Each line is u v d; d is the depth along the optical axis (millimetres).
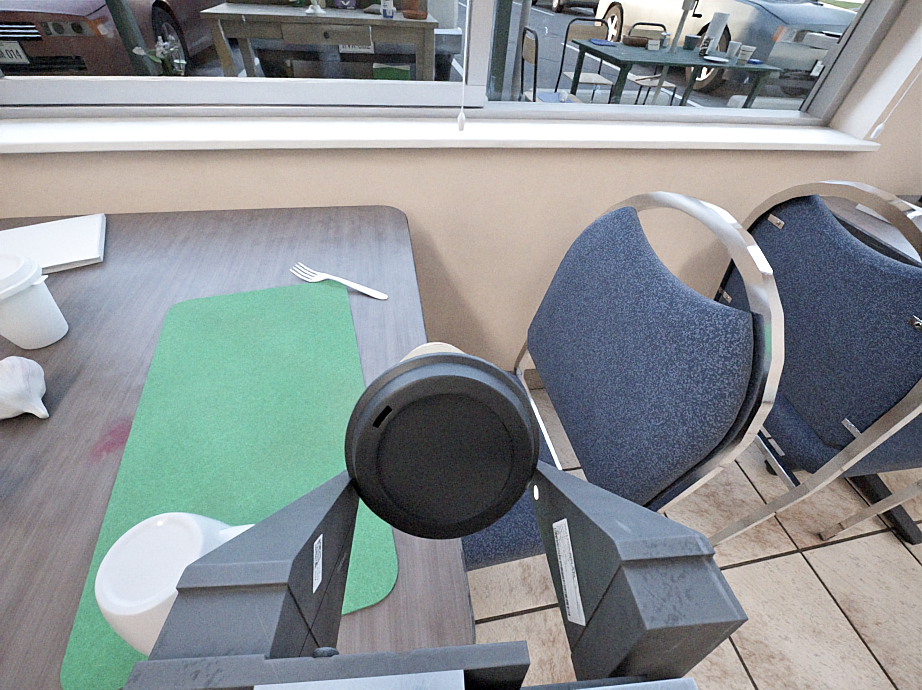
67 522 327
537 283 1066
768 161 921
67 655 264
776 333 388
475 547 596
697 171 907
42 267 553
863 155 955
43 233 614
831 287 632
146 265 590
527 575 984
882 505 924
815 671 870
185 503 343
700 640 92
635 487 514
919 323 512
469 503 162
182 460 371
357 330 516
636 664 99
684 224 1011
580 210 927
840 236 608
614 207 611
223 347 477
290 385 442
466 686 82
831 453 753
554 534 147
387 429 156
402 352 493
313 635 107
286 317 522
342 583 142
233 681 72
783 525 1110
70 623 279
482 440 159
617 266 555
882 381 577
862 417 618
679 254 1083
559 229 954
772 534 1090
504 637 888
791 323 724
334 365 467
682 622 86
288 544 101
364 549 325
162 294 545
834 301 631
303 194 785
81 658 263
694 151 870
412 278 606
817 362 683
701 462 454
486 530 612
